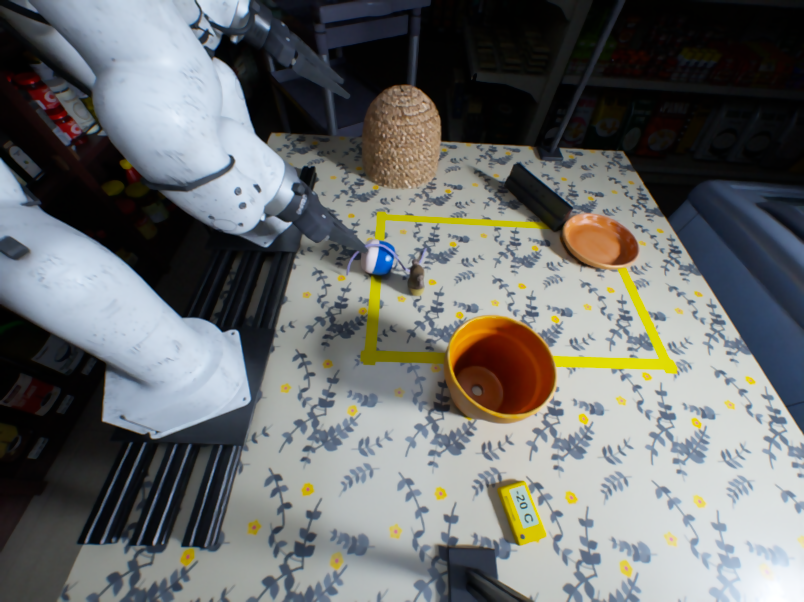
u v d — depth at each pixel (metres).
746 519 0.436
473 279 0.647
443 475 0.450
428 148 0.729
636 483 0.454
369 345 0.556
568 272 0.667
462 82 2.230
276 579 0.382
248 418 0.447
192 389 0.392
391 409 0.497
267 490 0.431
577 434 0.488
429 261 0.668
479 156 0.889
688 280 0.669
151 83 0.232
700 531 0.426
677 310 0.625
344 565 0.391
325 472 0.446
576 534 0.418
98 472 1.090
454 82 2.238
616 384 0.535
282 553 0.395
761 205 0.725
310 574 0.385
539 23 1.798
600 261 0.678
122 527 0.398
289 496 0.428
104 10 0.204
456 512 0.426
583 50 1.599
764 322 0.654
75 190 1.160
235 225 0.347
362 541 0.405
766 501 0.449
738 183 0.797
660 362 0.561
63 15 0.201
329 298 0.607
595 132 1.965
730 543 0.420
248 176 0.340
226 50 2.311
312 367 0.530
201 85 0.262
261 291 0.609
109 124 0.235
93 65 0.233
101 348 0.297
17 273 0.232
